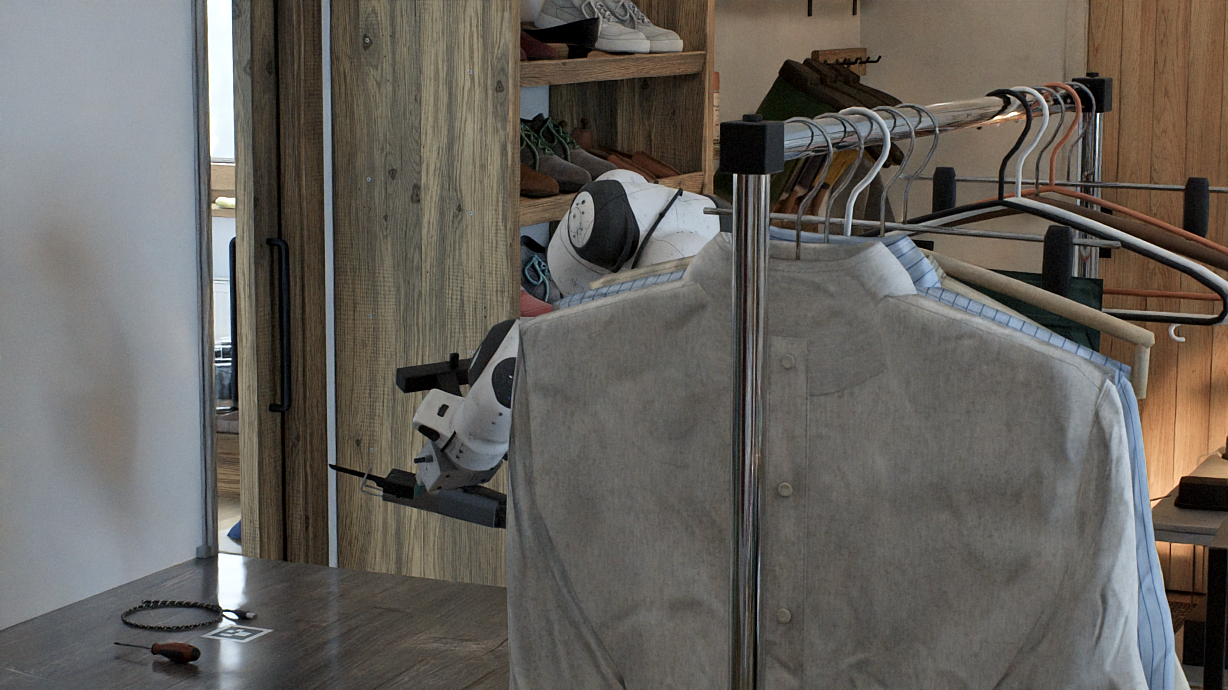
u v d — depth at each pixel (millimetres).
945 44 6886
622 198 2913
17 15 3514
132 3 3766
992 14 6817
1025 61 6795
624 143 5166
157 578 3882
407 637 3537
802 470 1716
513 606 1830
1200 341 6691
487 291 4350
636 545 1783
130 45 3768
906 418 1678
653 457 1767
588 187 2933
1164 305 6720
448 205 4360
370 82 4396
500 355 3220
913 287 1677
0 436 3540
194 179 3951
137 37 3784
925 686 1698
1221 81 6575
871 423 1690
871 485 1696
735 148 1606
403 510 4485
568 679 1817
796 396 1710
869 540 1702
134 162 3797
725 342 1729
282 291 4350
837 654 1724
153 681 3310
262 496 4393
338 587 3828
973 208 2168
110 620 3625
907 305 1667
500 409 3175
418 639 3527
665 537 1772
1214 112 6593
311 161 4367
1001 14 6806
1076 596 1641
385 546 4512
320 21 4364
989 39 6830
